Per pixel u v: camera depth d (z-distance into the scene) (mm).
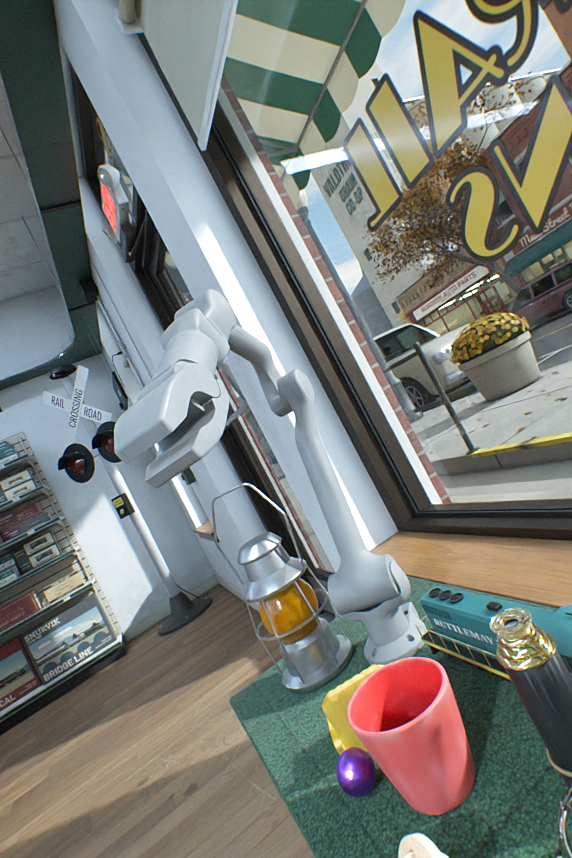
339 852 436
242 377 1385
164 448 477
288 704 715
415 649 678
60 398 3795
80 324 3533
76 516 3974
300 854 1146
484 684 549
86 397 4206
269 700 754
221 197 1283
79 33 1311
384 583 686
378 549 1181
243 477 2462
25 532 3572
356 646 779
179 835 1418
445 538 1031
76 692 3271
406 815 438
